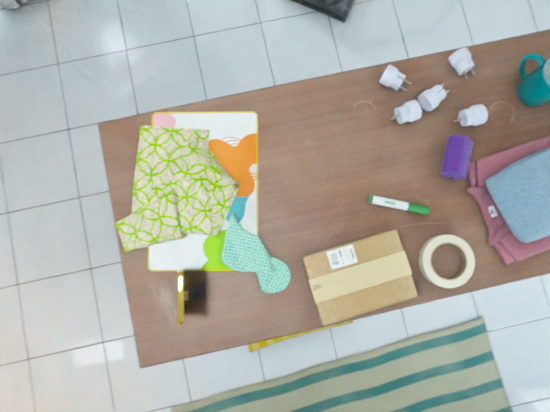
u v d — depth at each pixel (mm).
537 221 773
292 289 817
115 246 1552
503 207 800
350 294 749
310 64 1650
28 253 1545
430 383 1498
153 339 802
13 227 1556
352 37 1666
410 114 825
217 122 857
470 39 1671
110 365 1498
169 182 825
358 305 747
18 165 1586
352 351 1513
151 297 812
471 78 876
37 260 1542
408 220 837
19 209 1565
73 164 1589
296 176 846
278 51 1655
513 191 786
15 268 1537
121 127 855
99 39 1654
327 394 1488
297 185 844
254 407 1479
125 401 1483
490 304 1539
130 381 1491
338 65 1651
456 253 830
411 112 822
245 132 855
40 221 1560
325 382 1491
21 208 1566
